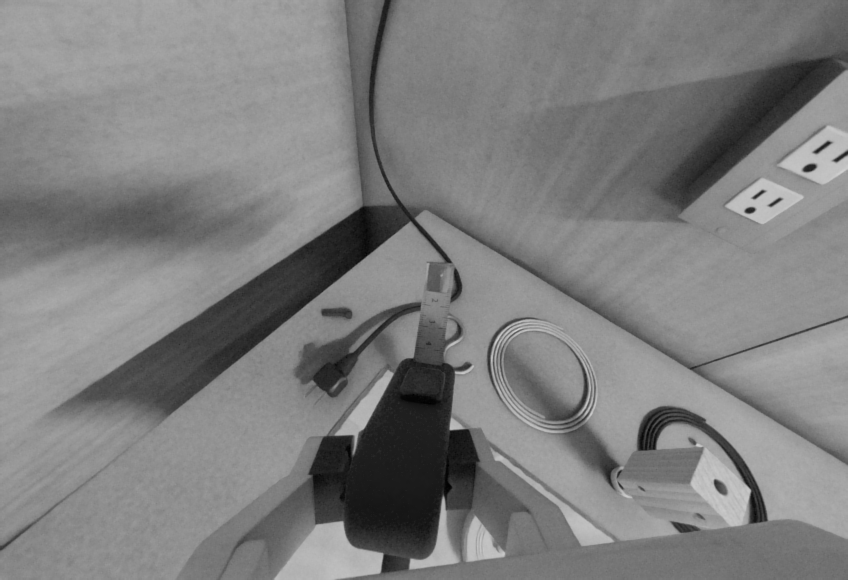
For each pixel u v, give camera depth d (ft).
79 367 1.068
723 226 0.789
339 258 2.126
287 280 1.775
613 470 0.983
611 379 1.202
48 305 0.895
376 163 1.649
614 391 1.173
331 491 0.253
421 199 1.637
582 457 1.004
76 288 0.930
